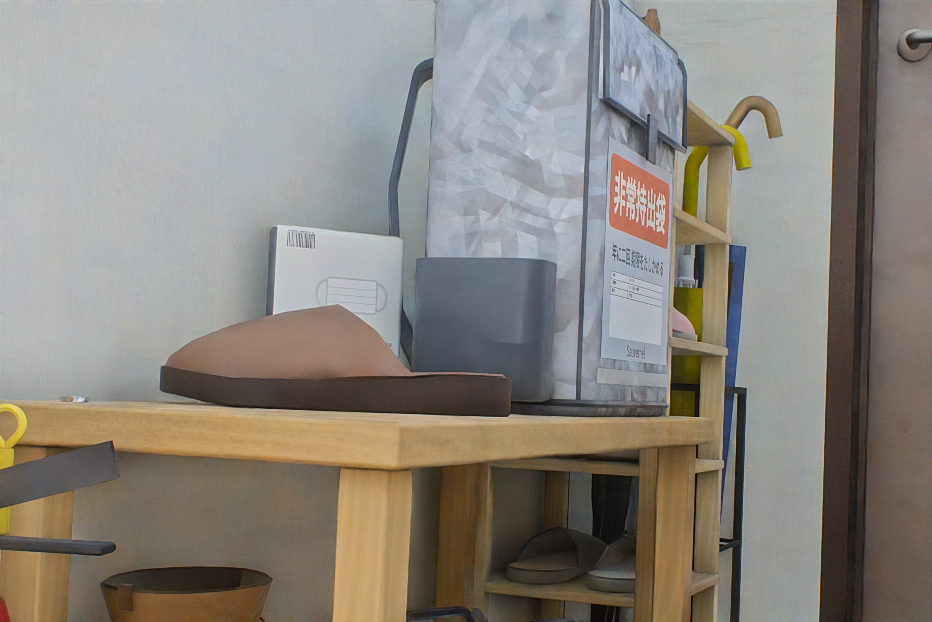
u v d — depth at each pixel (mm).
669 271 1575
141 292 1199
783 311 2386
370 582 900
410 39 1677
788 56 2411
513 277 1273
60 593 1024
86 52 1127
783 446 2371
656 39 1509
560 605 2090
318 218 1480
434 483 1764
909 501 2395
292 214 1430
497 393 1156
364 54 1569
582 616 2317
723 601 2393
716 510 2007
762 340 2397
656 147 1477
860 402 2416
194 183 1269
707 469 1930
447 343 1294
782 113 2409
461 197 1369
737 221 2427
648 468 1740
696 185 2137
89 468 868
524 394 1266
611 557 1929
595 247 1337
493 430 1019
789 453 2367
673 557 1612
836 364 2347
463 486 1718
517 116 1351
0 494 875
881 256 2439
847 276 2349
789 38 2413
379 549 899
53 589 1016
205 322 1289
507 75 1358
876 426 2424
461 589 1712
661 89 1519
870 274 2424
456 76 1379
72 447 976
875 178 2452
